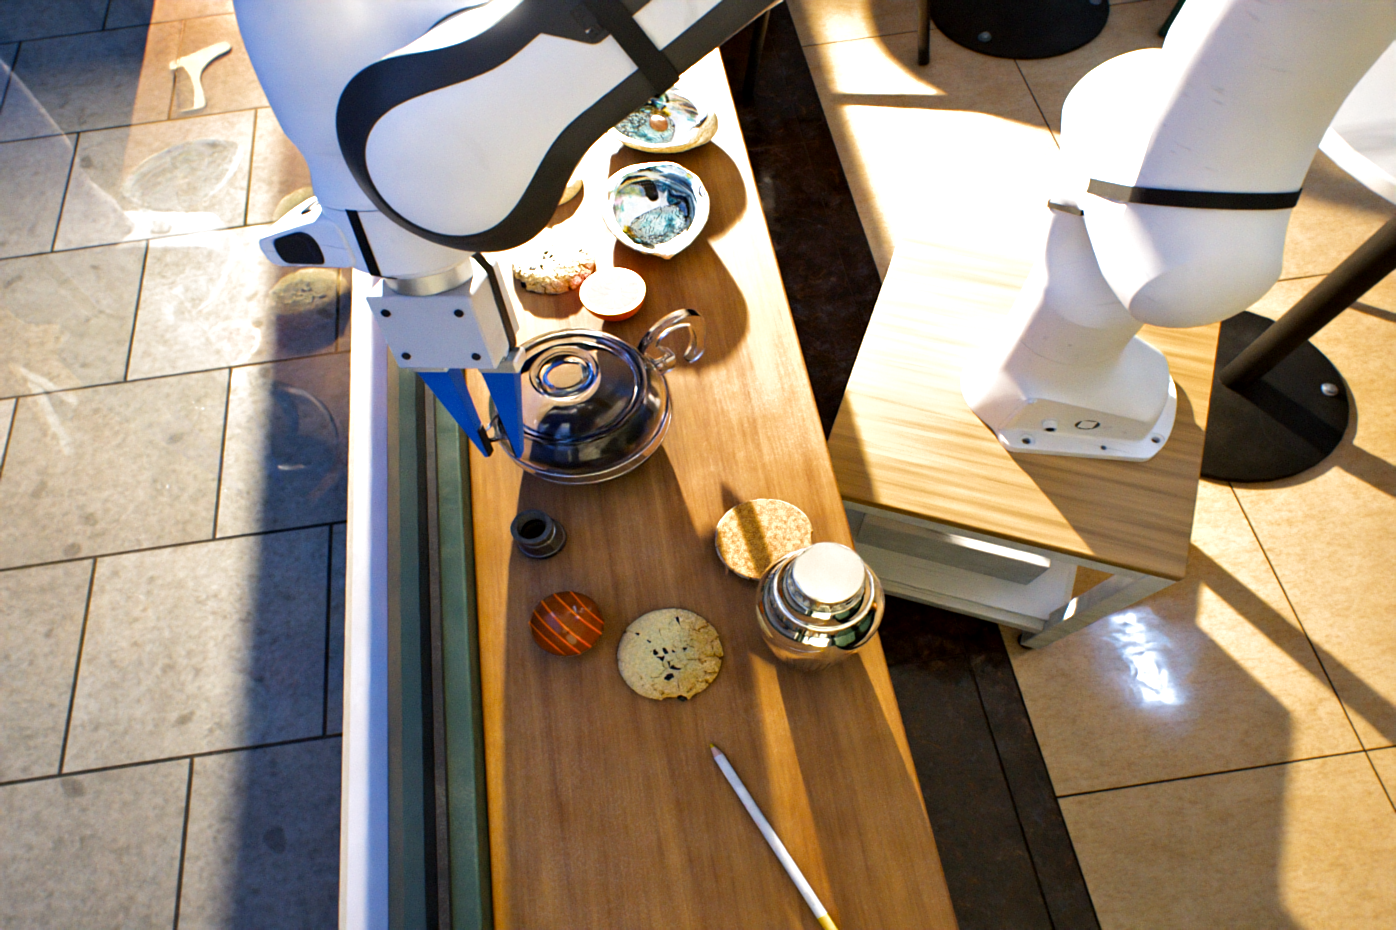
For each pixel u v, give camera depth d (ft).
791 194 5.529
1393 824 3.714
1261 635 4.108
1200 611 4.175
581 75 1.074
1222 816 3.761
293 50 1.296
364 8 1.291
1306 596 4.183
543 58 1.060
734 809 2.155
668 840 2.130
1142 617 4.176
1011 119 5.737
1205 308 1.814
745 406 2.687
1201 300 1.795
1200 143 1.648
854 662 2.308
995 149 5.621
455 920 2.001
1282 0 1.393
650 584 2.436
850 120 5.806
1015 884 3.680
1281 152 1.626
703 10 1.029
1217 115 1.599
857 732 2.225
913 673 4.107
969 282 3.222
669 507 2.542
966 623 4.204
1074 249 2.250
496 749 2.250
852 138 5.729
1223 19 1.486
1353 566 4.239
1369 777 3.803
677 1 1.018
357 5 1.283
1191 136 1.651
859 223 5.392
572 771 2.216
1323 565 4.249
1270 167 1.647
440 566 2.400
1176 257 1.763
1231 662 4.058
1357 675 4.003
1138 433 2.795
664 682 2.265
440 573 2.389
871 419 2.976
